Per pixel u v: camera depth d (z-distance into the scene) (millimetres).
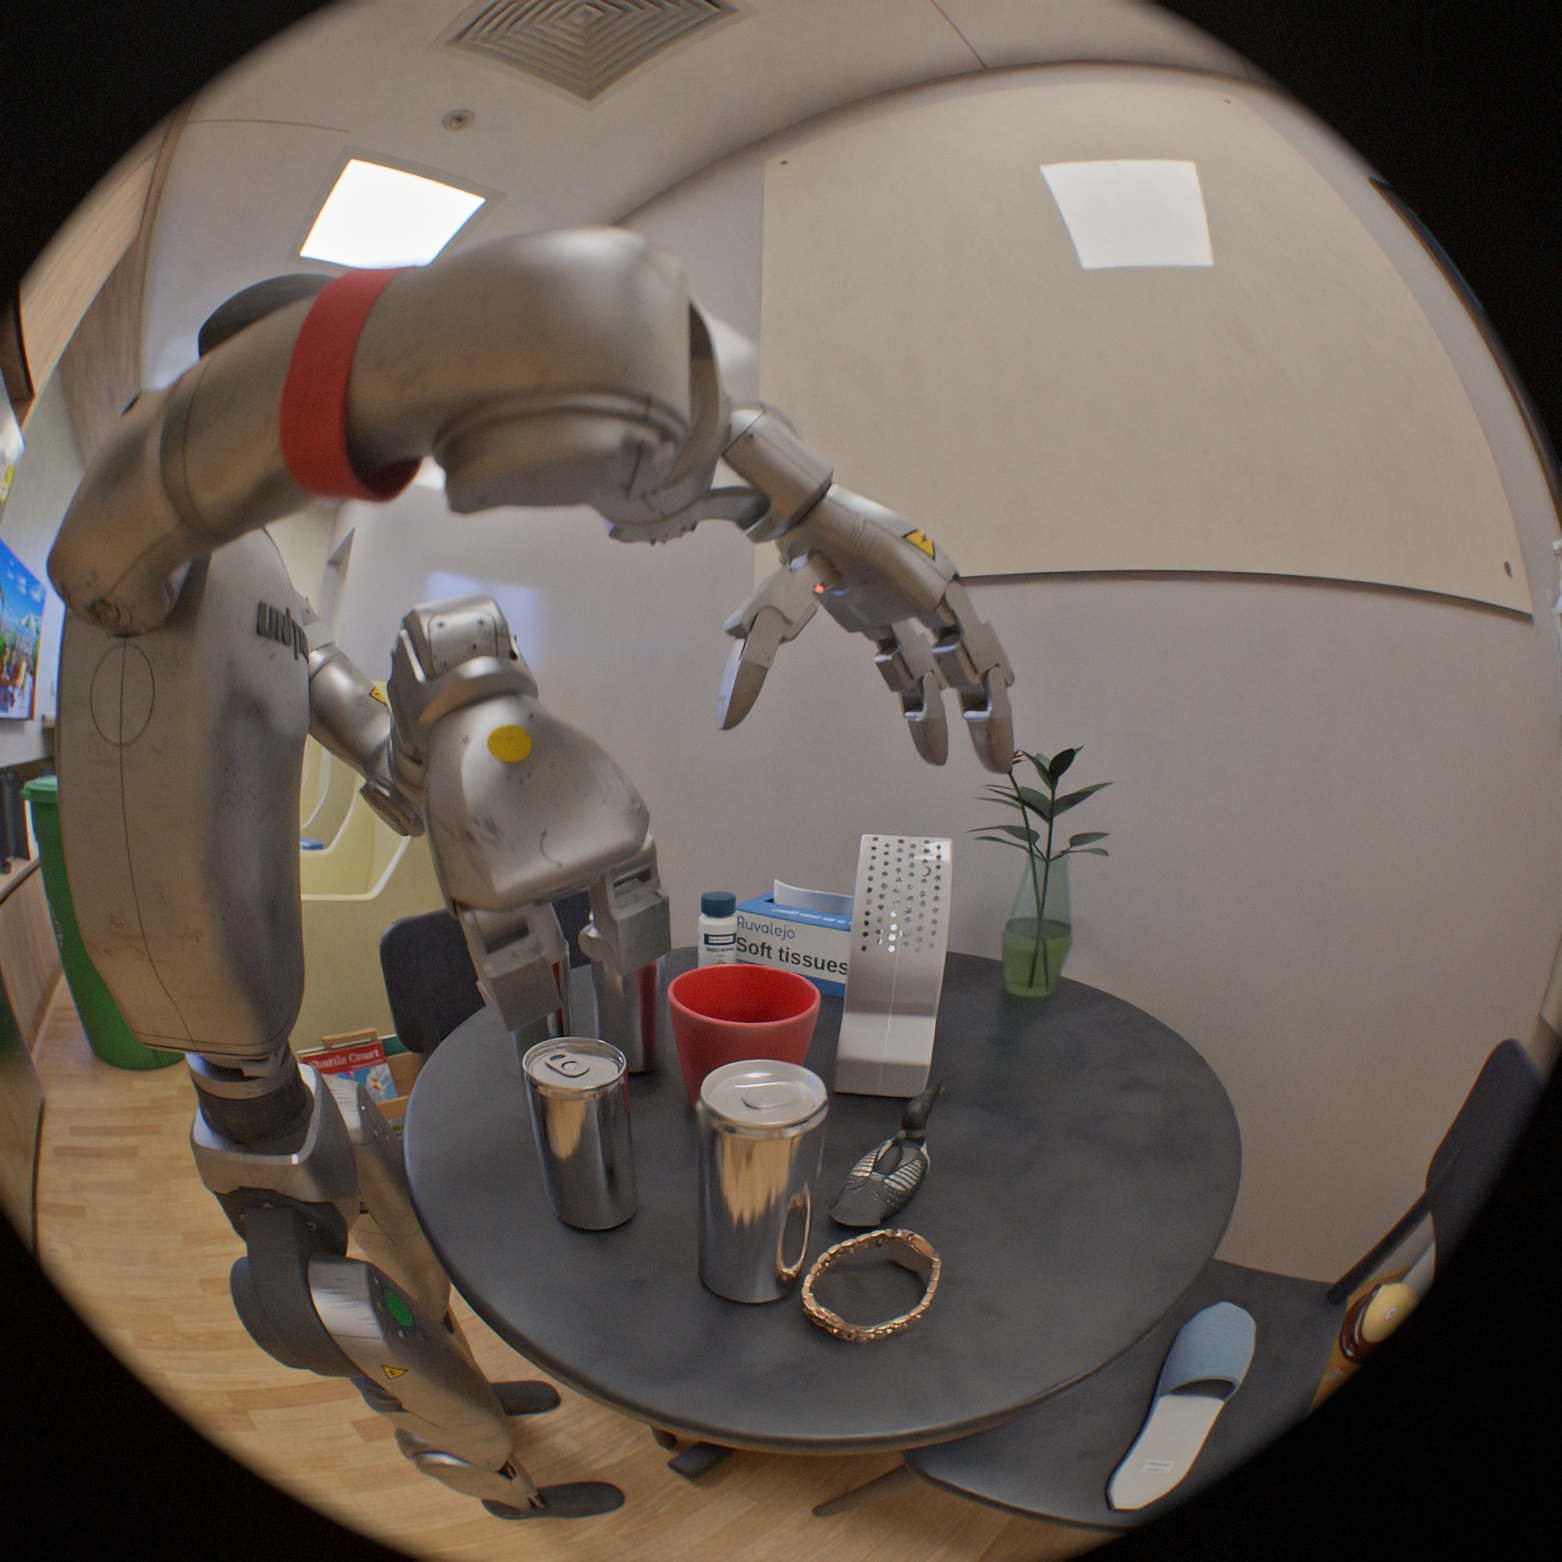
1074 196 502
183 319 923
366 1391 120
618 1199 244
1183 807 564
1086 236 518
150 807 150
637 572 1150
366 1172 324
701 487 220
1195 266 414
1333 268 216
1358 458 331
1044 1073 401
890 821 821
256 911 204
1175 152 315
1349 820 406
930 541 261
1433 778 306
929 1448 174
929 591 261
